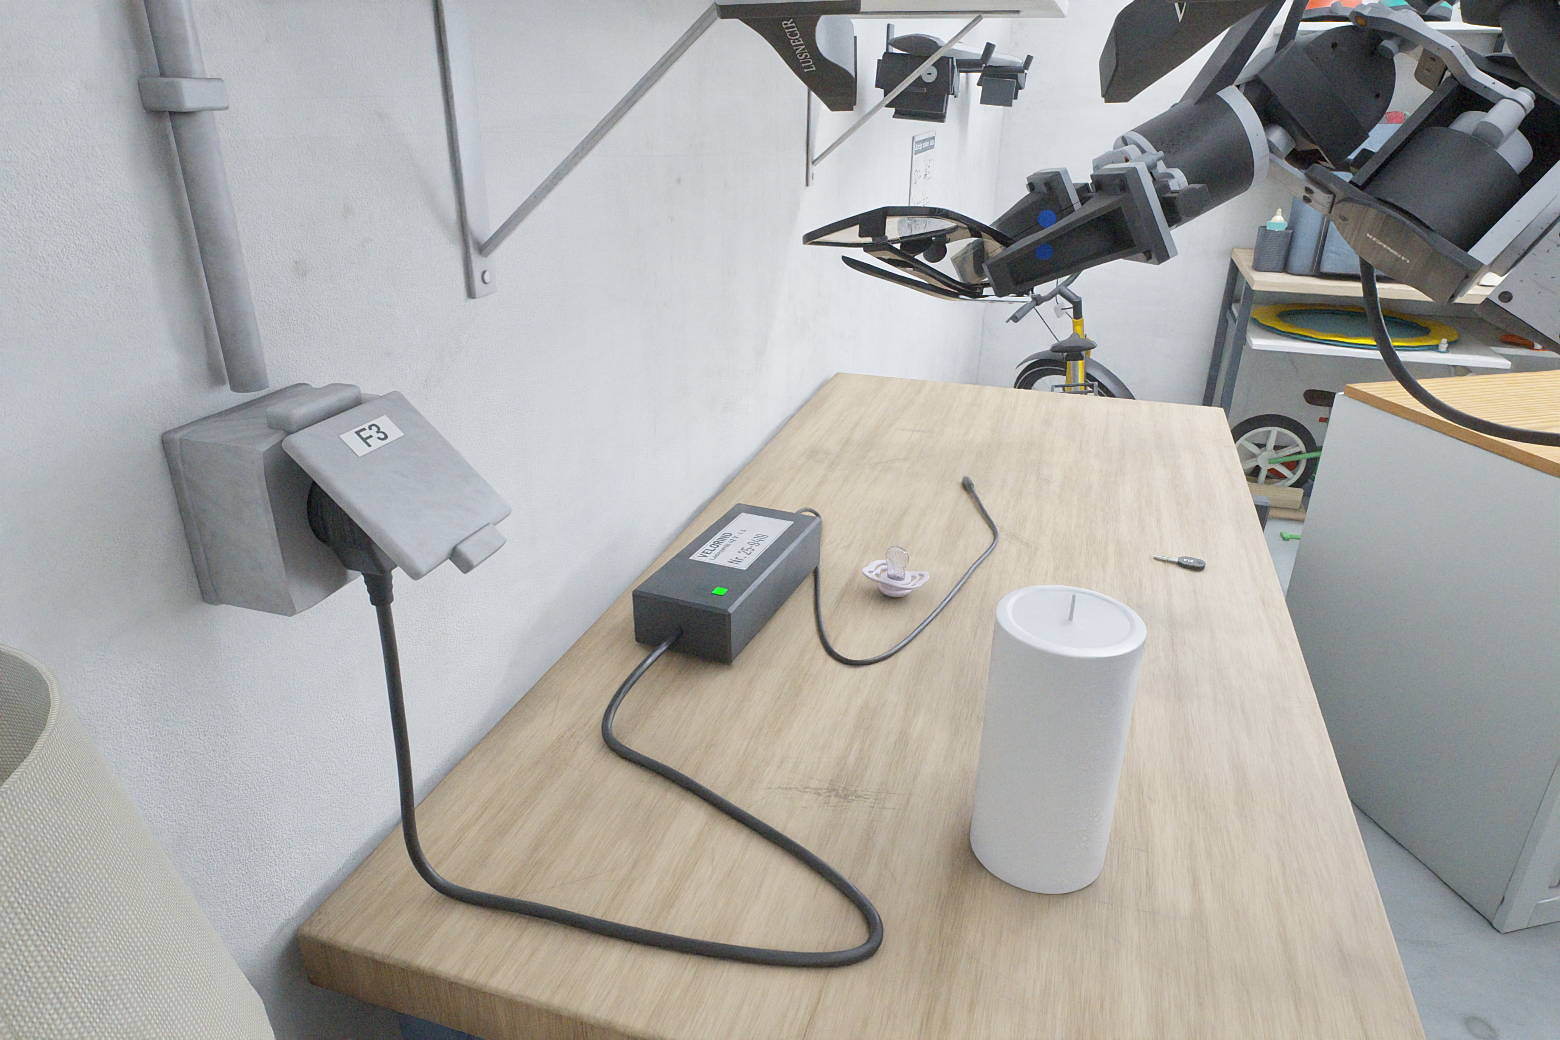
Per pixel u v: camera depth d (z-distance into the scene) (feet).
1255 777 2.084
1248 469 11.386
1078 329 10.141
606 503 2.711
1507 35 0.477
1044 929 1.705
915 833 1.919
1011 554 3.055
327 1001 1.851
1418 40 1.497
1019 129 11.174
